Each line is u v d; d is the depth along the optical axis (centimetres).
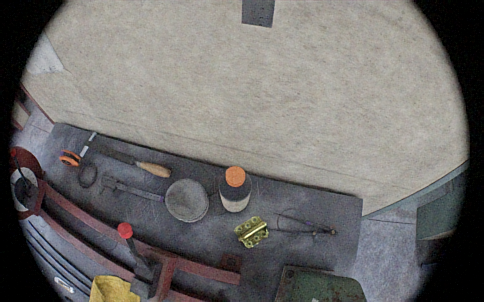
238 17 20.3
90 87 39.3
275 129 38.7
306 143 40.0
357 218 51.4
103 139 61.0
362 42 18.2
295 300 37.4
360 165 41.6
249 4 14.6
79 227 47.3
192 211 47.0
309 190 55.3
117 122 52.9
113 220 49.6
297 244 48.8
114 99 42.1
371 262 117.1
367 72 21.5
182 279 44.0
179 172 56.9
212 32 23.0
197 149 55.2
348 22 16.7
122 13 20.8
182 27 22.8
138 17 21.6
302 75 25.8
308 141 39.2
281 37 21.5
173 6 19.9
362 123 30.1
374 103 25.5
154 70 31.3
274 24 20.1
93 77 35.5
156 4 19.6
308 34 20.0
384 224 130.0
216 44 24.6
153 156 58.8
